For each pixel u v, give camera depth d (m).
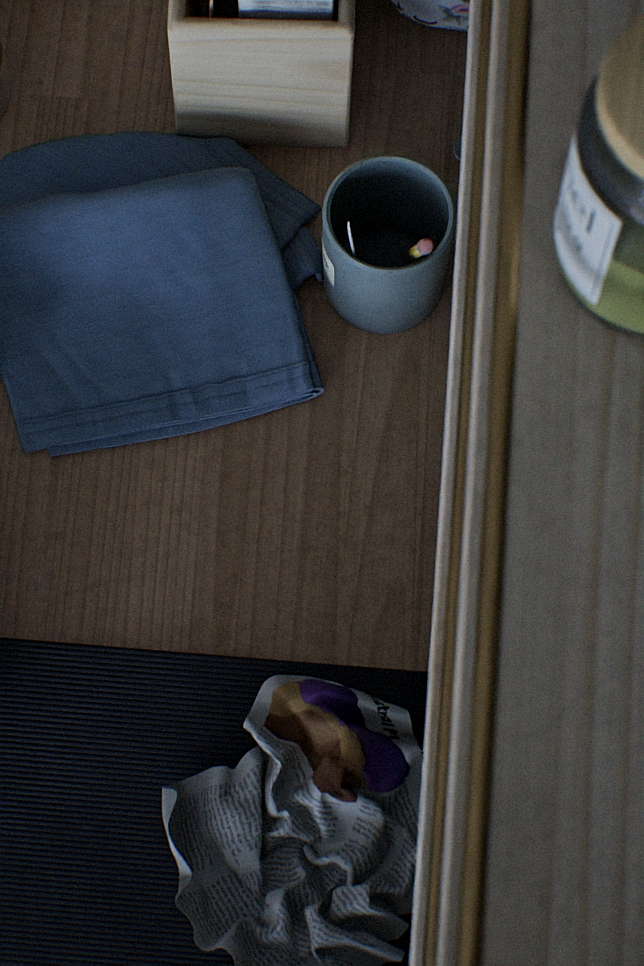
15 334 1.301
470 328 0.949
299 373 1.290
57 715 1.231
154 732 1.229
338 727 1.198
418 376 1.305
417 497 1.281
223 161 1.331
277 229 1.318
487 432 0.722
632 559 0.743
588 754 0.721
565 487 0.751
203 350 1.295
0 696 1.234
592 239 0.725
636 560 0.742
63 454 1.286
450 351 0.986
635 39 0.683
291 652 1.250
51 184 1.330
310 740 1.212
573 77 0.802
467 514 0.748
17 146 1.351
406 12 1.381
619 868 0.709
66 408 1.286
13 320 1.304
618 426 0.758
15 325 1.303
